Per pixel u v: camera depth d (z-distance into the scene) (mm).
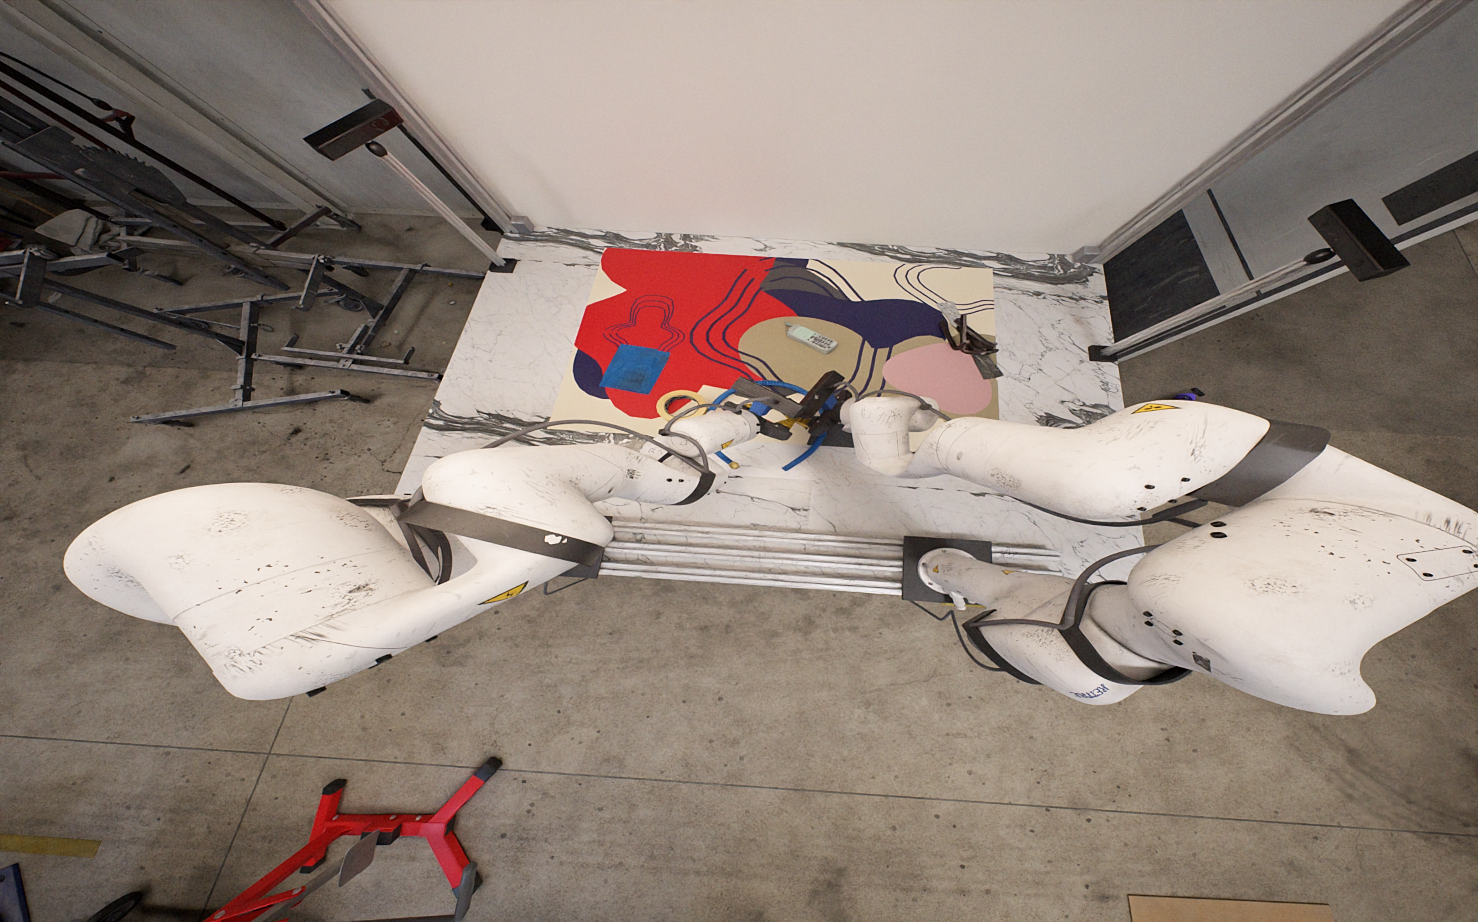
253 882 1295
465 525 211
